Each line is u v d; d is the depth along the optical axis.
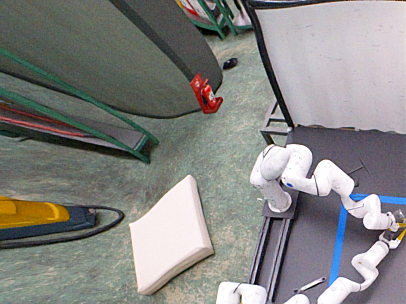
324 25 1.188
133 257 2.398
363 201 1.335
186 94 2.656
